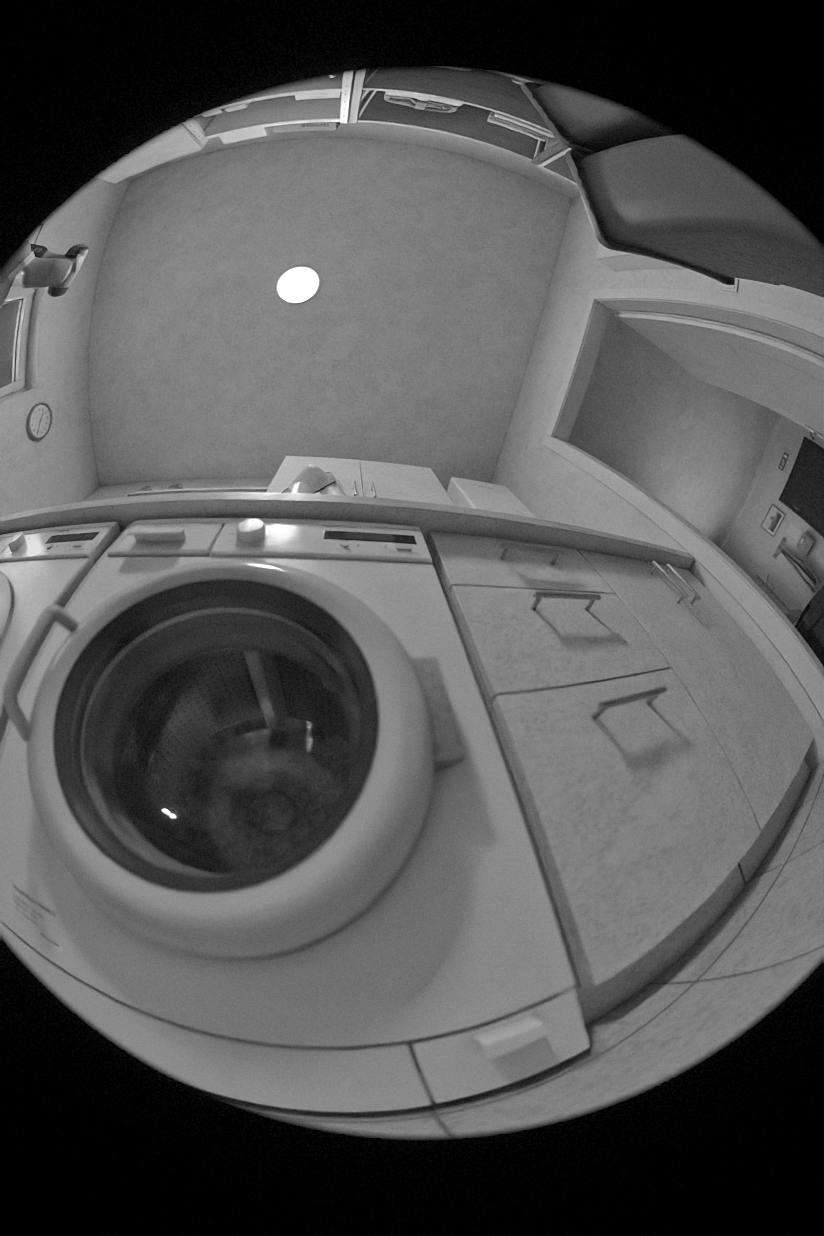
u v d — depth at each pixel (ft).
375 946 0.504
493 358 6.071
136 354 3.942
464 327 5.493
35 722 0.471
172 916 0.330
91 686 0.755
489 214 3.439
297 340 5.076
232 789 1.786
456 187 2.857
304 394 5.940
